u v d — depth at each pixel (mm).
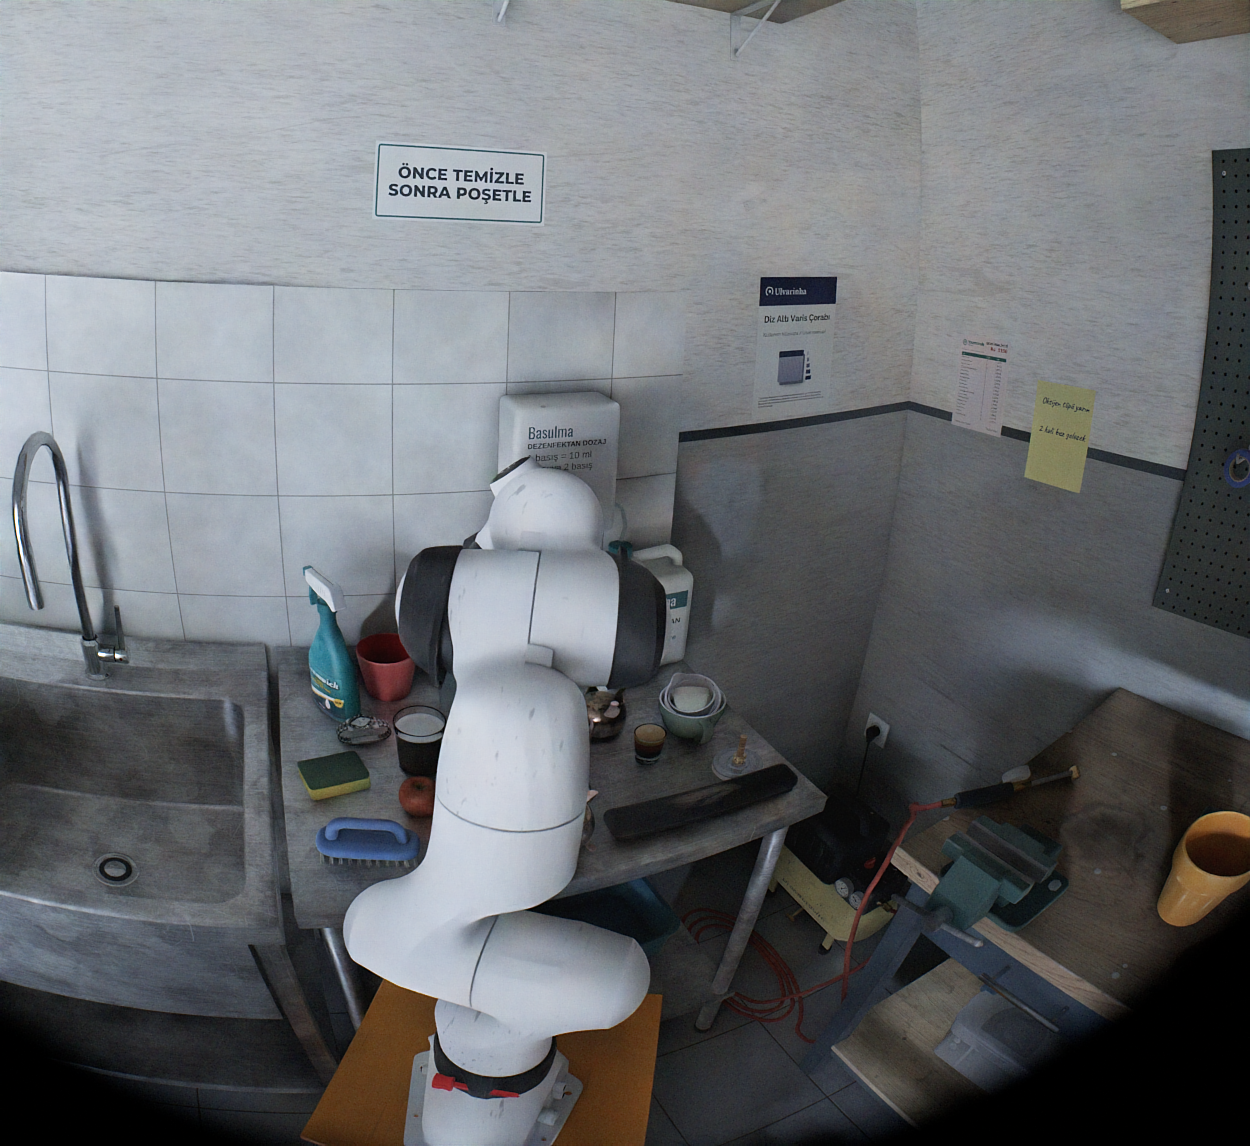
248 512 1084
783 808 761
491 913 335
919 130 1595
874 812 1166
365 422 1157
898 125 1569
